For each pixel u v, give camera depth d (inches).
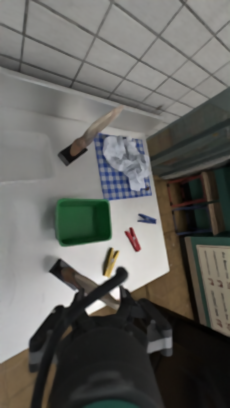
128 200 20.52
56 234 14.59
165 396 36.72
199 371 36.90
